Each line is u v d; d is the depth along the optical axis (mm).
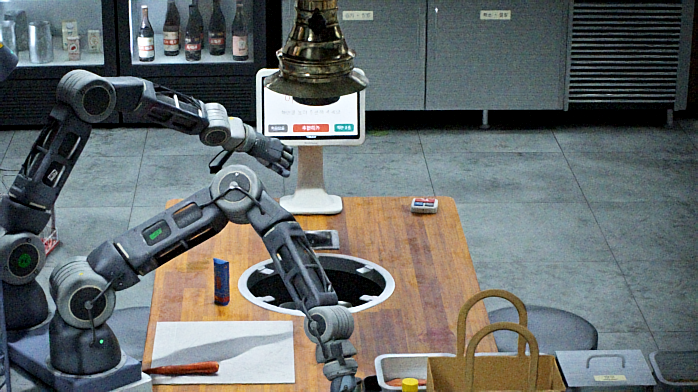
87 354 3238
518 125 7441
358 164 7000
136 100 3461
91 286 3196
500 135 7318
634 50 7185
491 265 5997
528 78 7225
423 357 3236
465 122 7489
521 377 2989
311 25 3753
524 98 7264
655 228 6295
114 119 7464
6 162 7113
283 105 4451
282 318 3932
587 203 6546
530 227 6324
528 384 2842
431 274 4151
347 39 7169
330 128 4460
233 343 3806
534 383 2841
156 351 3776
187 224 3220
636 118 7517
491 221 6387
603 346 5374
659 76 7254
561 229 6301
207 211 3205
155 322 3925
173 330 3875
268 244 3183
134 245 3219
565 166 6941
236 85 7387
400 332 3850
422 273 4158
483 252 6109
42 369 3307
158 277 4166
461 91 7257
